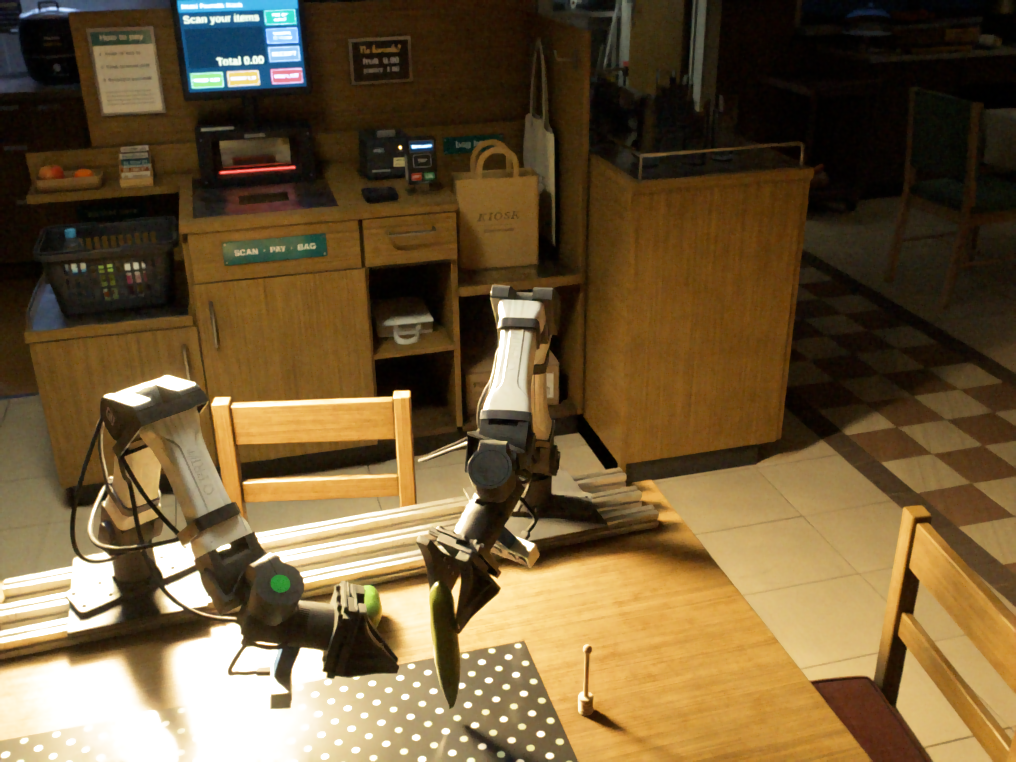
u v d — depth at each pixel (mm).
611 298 3230
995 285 5039
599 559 1727
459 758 1336
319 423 2155
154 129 3455
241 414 2135
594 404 3520
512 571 1699
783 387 3395
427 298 3772
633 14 7214
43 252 3088
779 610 2812
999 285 5044
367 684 1461
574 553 1743
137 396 1325
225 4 3240
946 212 4708
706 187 3019
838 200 6405
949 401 3926
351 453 3520
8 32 5280
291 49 3315
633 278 3081
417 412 3625
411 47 3568
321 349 3263
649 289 3110
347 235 3136
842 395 3981
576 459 3560
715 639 1542
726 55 6361
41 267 5272
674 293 3139
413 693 1444
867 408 3881
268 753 1347
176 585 1614
